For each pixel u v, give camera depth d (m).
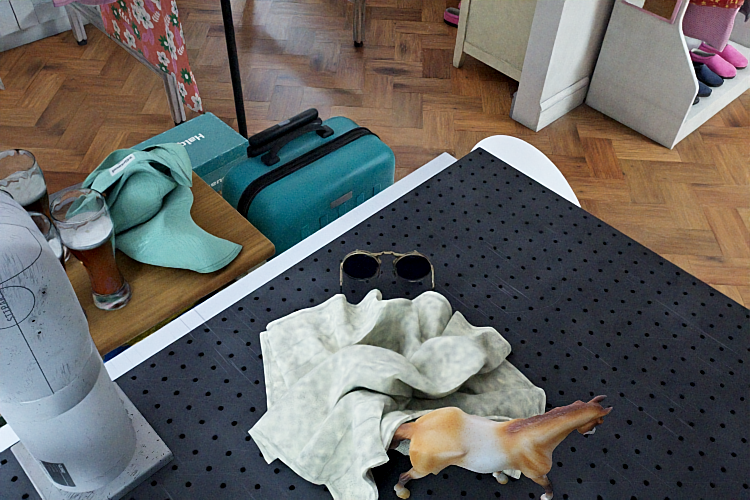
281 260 0.916
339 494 0.684
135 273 1.159
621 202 2.181
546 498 0.679
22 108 2.412
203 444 0.722
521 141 2.037
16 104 2.431
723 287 1.940
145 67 2.630
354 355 0.726
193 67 2.643
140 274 1.157
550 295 0.887
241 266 1.186
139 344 0.812
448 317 0.826
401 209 0.991
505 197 1.019
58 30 2.777
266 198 1.342
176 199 1.180
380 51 2.781
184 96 1.517
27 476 0.690
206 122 1.917
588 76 2.508
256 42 2.793
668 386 0.795
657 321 0.863
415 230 0.962
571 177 2.260
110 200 1.156
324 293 0.874
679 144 2.412
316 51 2.761
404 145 2.347
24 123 2.352
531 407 0.738
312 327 0.807
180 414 0.746
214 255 1.146
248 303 0.858
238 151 1.856
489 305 0.871
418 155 2.311
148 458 0.692
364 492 0.670
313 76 2.630
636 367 0.812
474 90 2.605
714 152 2.386
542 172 2.023
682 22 2.269
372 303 0.790
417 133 2.398
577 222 0.986
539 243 0.953
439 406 0.750
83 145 2.279
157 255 1.127
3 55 2.651
